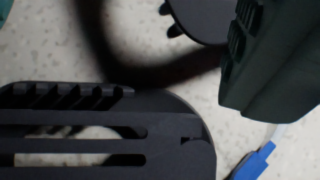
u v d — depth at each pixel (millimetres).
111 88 217
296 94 63
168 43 242
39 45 228
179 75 244
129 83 238
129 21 238
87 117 206
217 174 249
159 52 241
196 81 246
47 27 229
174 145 214
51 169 202
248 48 58
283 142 257
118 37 237
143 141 211
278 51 53
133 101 234
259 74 61
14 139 199
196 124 217
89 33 233
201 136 237
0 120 198
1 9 77
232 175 248
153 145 212
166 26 242
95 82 234
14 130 222
